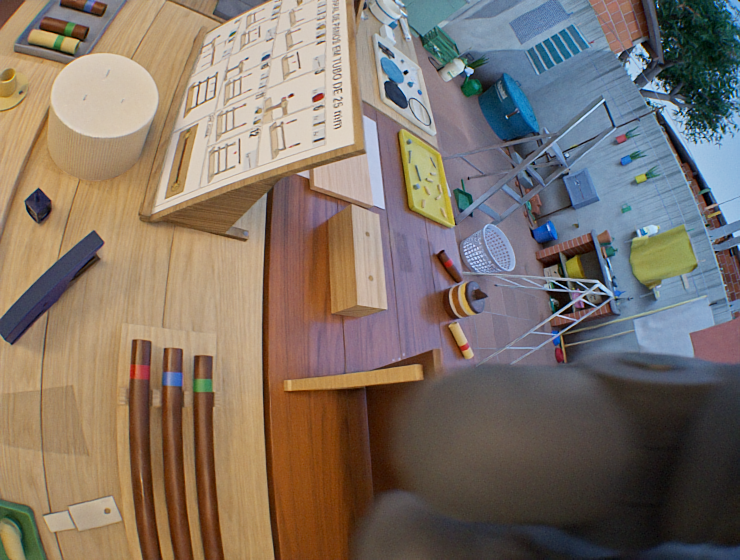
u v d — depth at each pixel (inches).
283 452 18.56
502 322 114.18
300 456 19.20
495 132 179.82
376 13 45.64
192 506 13.84
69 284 12.77
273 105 15.81
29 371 10.76
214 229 19.16
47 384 11.24
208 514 13.19
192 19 22.33
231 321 19.00
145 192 16.56
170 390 14.15
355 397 23.50
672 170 129.35
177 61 20.60
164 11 20.50
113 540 10.60
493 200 142.43
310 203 25.97
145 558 10.37
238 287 19.94
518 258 143.38
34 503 8.56
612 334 142.40
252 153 15.14
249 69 17.77
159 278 16.71
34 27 12.29
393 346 27.67
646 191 138.92
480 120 169.16
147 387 13.51
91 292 13.96
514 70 177.59
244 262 20.70
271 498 17.47
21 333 10.72
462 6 128.21
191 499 13.96
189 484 14.20
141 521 11.03
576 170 168.12
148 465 12.31
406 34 50.72
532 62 130.20
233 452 16.59
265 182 14.65
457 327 33.27
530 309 137.05
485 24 148.73
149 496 11.75
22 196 12.06
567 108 175.27
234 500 15.60
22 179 12.13
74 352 12.63
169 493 12.49
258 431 17.99
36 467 9.46
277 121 15.29
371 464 21.76
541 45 127.48
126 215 16.17
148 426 13.01
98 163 14.12
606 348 143.23
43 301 10.88
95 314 13.84
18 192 11.91
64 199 13.79
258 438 17.84
